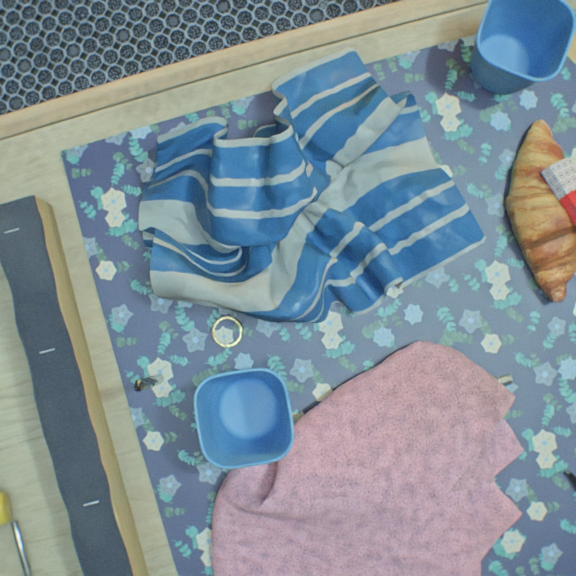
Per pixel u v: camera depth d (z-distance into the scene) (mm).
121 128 848
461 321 840
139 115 848
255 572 821
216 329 840
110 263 842
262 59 851
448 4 853
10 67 1704
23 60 1704
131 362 839
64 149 847
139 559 811
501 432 821
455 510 801
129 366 839
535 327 840
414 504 788
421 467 785
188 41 1716
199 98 849
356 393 800
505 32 840
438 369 799
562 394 838
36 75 1697
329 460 773
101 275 842
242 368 839
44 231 779
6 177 846
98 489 770
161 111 848
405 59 849
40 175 846
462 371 801
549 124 847
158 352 839
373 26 852
